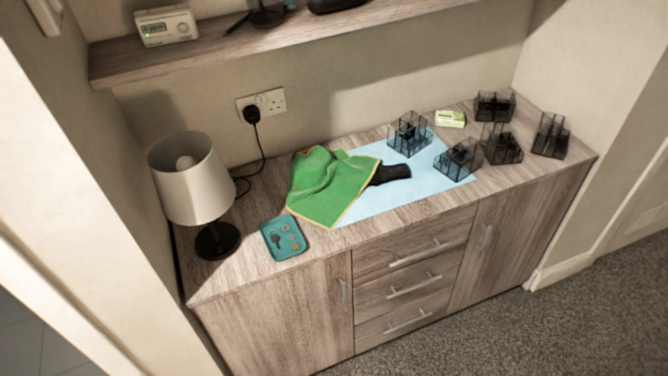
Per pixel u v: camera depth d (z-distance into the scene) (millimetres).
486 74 1514
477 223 1307
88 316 894
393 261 1264
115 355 1001
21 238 702
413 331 1786
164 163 975
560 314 1808
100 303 881
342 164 1284
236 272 1071
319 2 963
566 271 1867
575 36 1278
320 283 1187
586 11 1219
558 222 1544
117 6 926
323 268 1141
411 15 1019
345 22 964
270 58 1149
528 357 1689
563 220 1565
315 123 1362
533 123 1430
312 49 1180
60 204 688
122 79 858
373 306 1420
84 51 892
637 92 1150
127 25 959
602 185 1450
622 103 1201
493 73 1524
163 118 1147
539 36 1407
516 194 1279
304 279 1141
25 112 572
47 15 641
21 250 718
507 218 1363
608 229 1726
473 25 1342
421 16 1245
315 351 1484
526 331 1763
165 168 986
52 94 617
